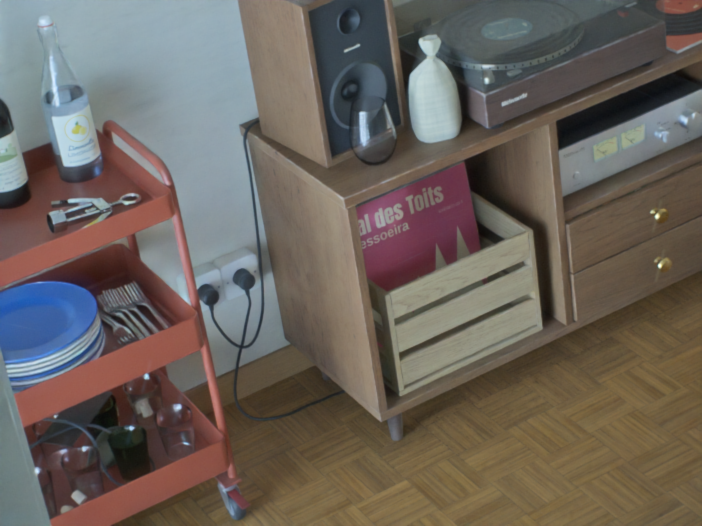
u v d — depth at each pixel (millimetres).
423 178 3720
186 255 3282
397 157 3437
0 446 1798
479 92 3425
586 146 3664
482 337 3696
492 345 3730
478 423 3733
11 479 1820
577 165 3671
